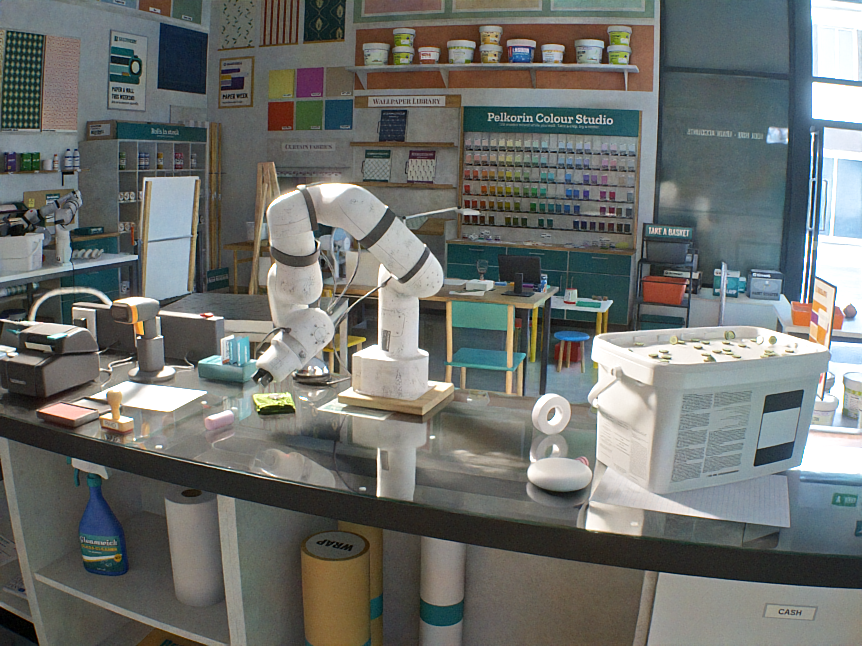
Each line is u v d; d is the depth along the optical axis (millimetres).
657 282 6616
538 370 6087
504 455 1328
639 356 1132
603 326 6545
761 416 1166
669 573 1016
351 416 1517
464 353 4574
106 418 1330
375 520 1124
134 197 7400
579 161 7840
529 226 8130
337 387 1717
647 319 6974
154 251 5522
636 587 1495
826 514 1066
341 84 8579
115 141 7043
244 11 8829
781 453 1208
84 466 1505
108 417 1335
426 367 1587
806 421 1220
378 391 1561
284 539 1429
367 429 1443
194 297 4224
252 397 1616
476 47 8041
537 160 7981
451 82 8195
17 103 6309
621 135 7650
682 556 984
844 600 938
